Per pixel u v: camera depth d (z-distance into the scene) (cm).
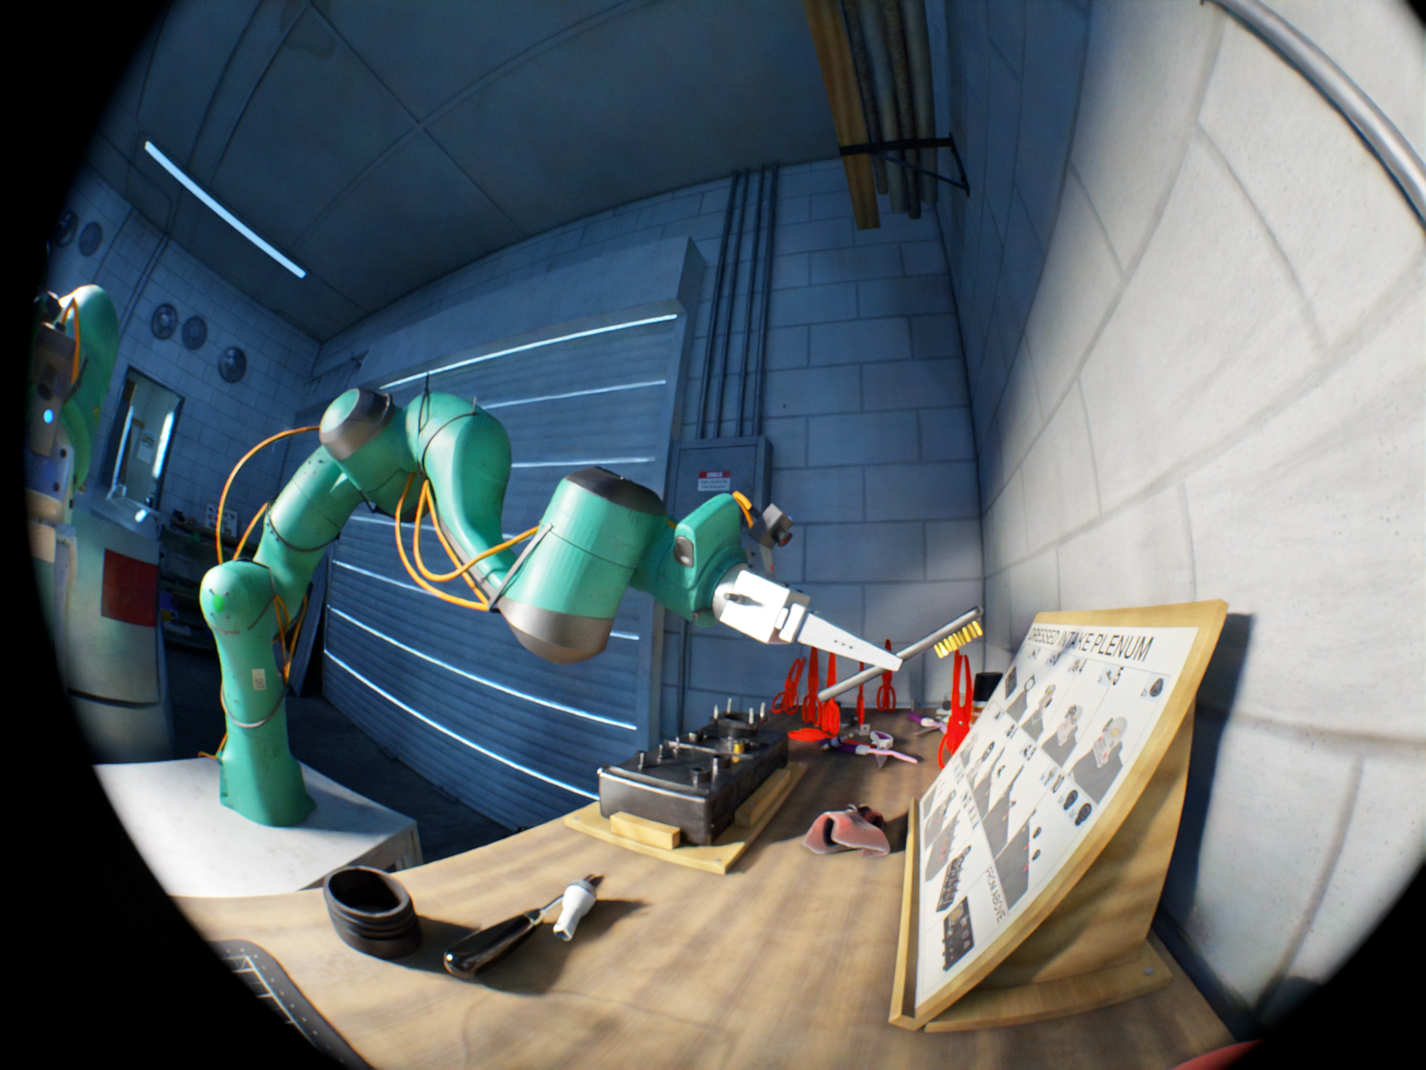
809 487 168.6
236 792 17.8
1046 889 15.4
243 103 89.4
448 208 238.3
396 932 10.7
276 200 175.2
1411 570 6.4
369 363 264.8
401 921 11.7
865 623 147.9
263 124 114.0
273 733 28.1
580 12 135.2
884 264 193.5
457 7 113.2
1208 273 23.8
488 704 162.8
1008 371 99.8
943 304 179.9
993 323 110.7
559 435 203.7
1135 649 25.2
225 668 25.0
